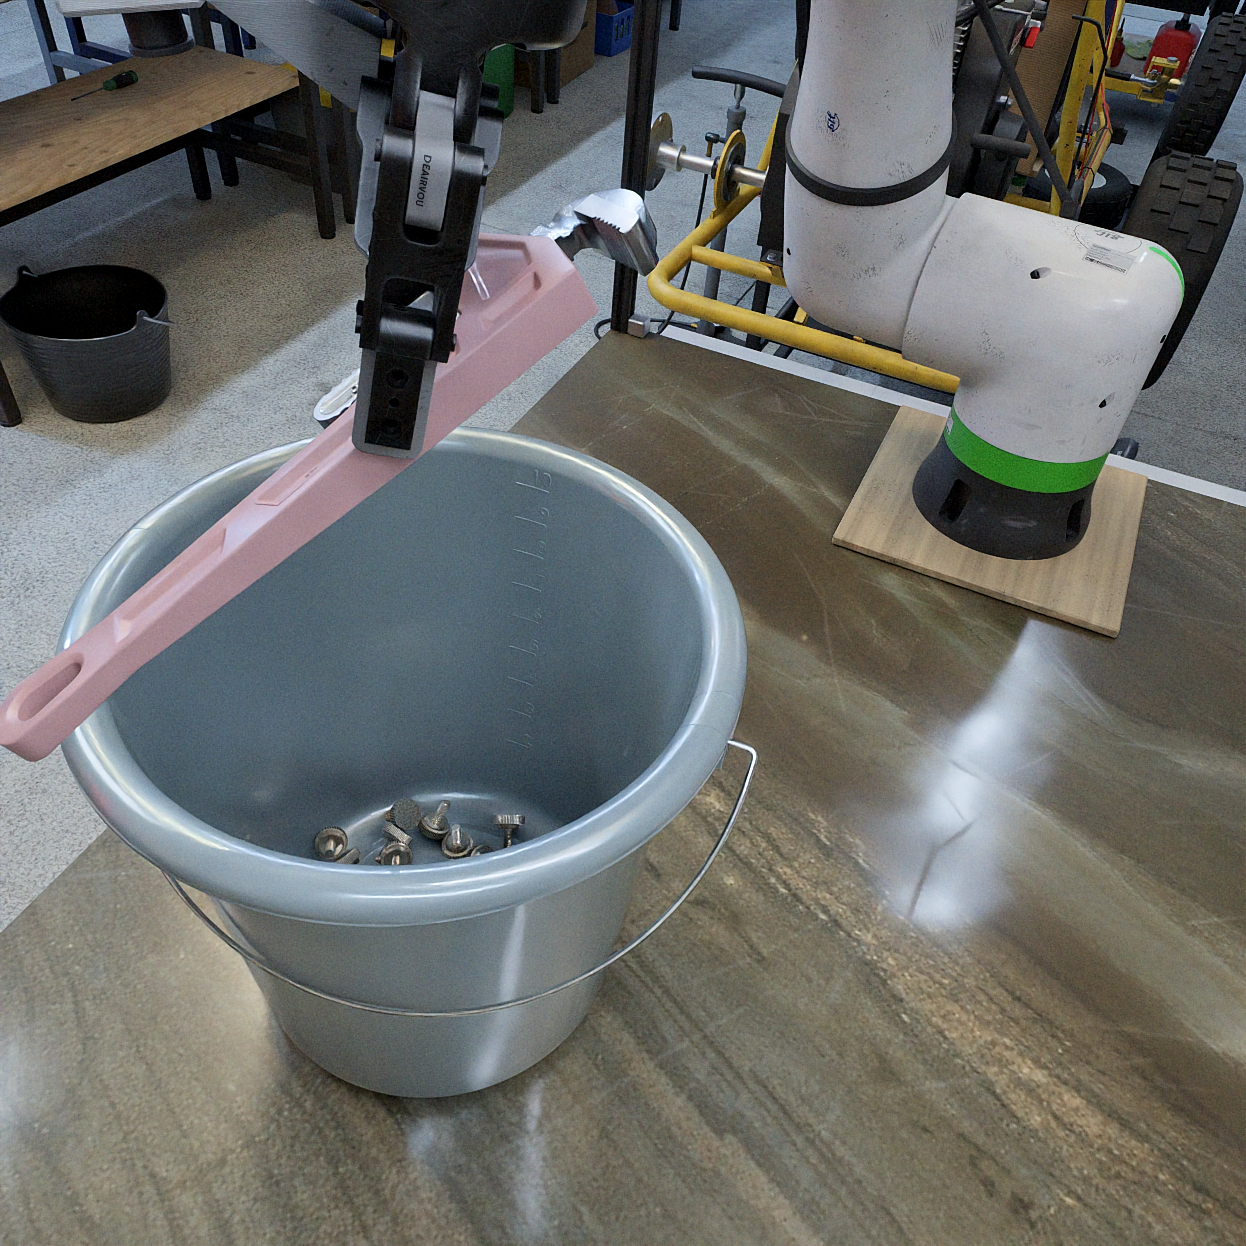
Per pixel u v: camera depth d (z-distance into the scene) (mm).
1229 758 793
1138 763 783
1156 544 972
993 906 688
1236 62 2184
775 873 694
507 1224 537
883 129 738
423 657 642
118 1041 589
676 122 3919
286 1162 551
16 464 2237
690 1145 570
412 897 362
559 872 375
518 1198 546
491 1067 549
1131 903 697
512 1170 555
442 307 283
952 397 2687
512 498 568
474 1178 551
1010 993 646
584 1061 598
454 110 276
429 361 321
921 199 795
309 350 2636
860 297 865
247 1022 601
